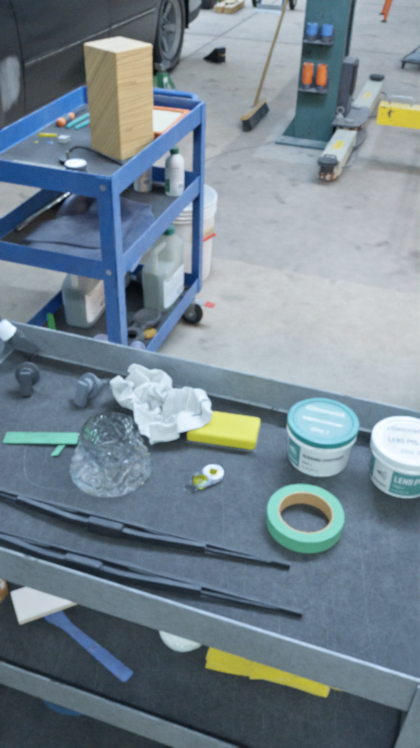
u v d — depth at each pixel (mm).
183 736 964
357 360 2656
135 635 1130
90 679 1069
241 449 1077
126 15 4889
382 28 7723
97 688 1057
